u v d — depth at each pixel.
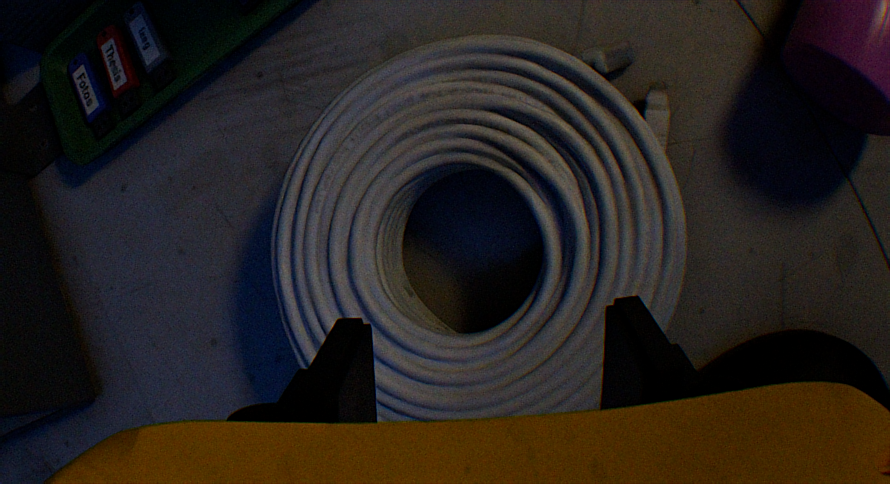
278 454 0.065
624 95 0.253
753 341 0.189
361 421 0.122
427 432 0.063
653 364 0.084
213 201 0.370
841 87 0.164
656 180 0.193
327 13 0.350
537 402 0.203
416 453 0.059
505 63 0.234
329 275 0.263
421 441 0.062
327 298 0.261
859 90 0.152
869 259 0.167
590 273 0.202
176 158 0.391
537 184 0.224
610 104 0.207
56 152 0.449
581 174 0.212
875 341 0.156
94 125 0.421
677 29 0.242
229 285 0.353
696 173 0.227
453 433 0.062
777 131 0.206
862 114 0.162
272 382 0.325
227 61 0.383
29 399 0.342
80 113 0.436
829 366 0.157
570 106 0.217
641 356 0.091
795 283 0.189
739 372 0.183
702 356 0.208
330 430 0.068
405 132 0.255
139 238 0.396
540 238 0.264
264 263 0.343
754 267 0.203
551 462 0.051
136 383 0.375
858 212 0.175
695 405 0.052
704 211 0.222
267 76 0.365
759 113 0.213
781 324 0.189
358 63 0.334
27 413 0.339
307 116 0.346
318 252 0.268
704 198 0.223
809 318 0.181
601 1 0.265
